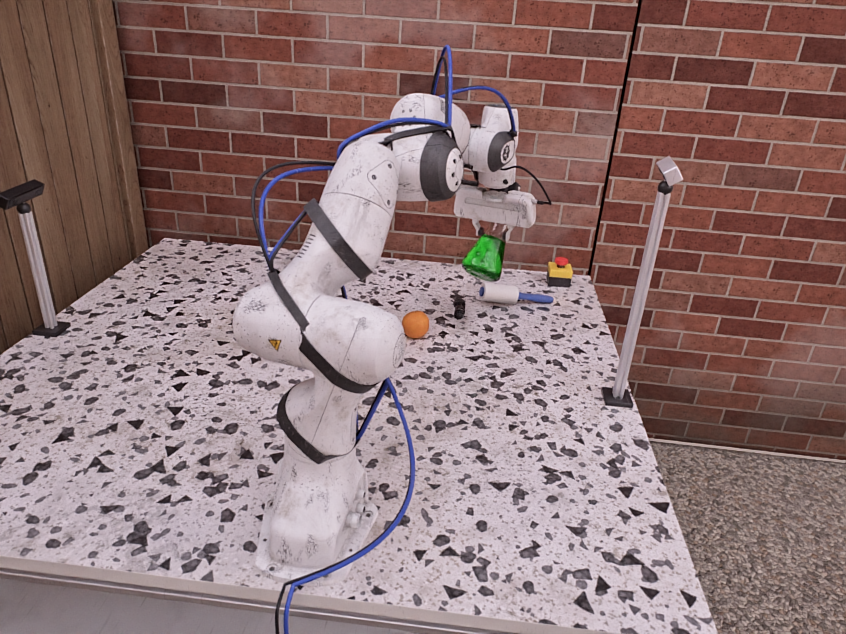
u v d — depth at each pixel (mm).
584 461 1188
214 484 1078
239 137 2098
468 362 1491
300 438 912
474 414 1304
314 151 2090
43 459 1110
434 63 1928
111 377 1352
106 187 2048
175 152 2147
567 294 1878
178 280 1814
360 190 891
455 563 955
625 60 1864
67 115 1825
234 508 1031
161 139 2132
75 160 1880
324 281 900
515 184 1548
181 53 2001
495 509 1062
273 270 890
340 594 895
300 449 922
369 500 1065
